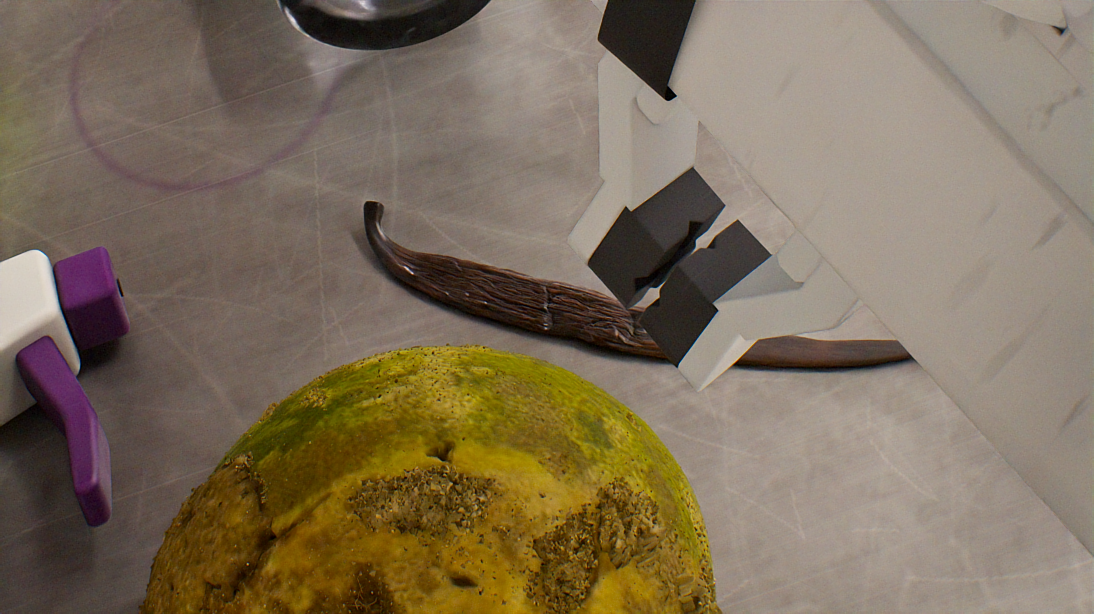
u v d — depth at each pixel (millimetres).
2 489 619
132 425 624
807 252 396
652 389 611
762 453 597
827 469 593
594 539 474
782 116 381
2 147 679
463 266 633
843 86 372
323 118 670
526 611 463
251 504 483
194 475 614
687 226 423
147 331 639
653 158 420
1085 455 364
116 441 622
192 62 687
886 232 375
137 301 645
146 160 670
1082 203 355
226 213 657
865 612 571
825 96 374
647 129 416
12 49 698
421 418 486
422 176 655
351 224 650
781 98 380
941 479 587
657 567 481
